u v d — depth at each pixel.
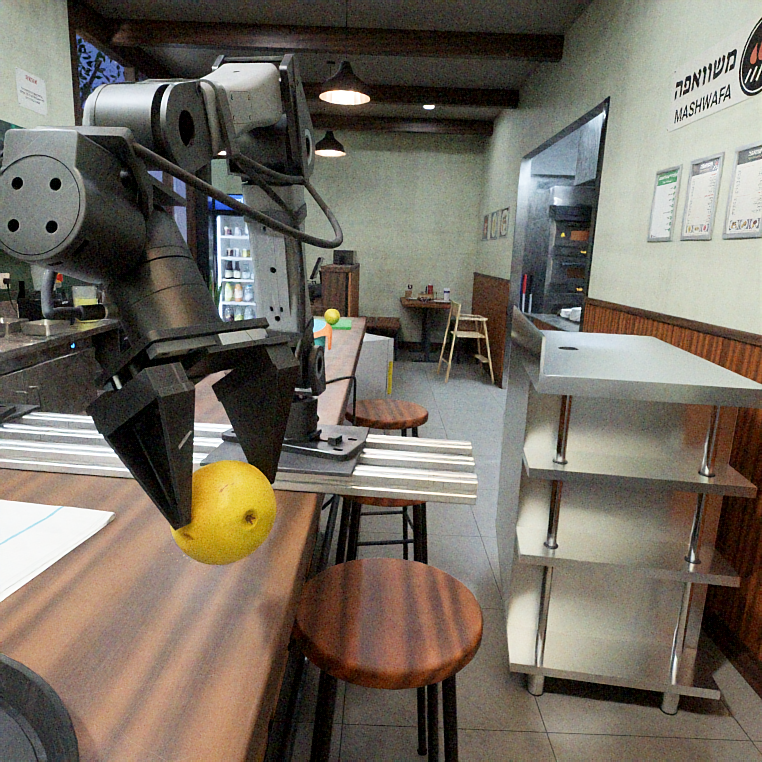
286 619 0.491
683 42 2.565
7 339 2.673
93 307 0.368
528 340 1.882
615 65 3.337
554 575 1.888
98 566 0.544
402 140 7.860
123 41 4.396
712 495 1.761
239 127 0.482
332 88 3.263
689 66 2.498
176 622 0.468
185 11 4.188
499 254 6.502
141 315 0.371
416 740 1.658
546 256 5.874
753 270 2.015
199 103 0.418
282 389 0.416
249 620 0.474
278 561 0.565
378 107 6.749
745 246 2.066
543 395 1.777
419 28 4.335
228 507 0.368
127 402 0.340
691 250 2.429
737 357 2.067
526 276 6.070
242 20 4.314
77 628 0.456
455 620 0.972
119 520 0.635
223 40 4.386
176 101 0.387
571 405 1.660
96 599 0.494
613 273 3.246
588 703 1.822
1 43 3.221
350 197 8.022
